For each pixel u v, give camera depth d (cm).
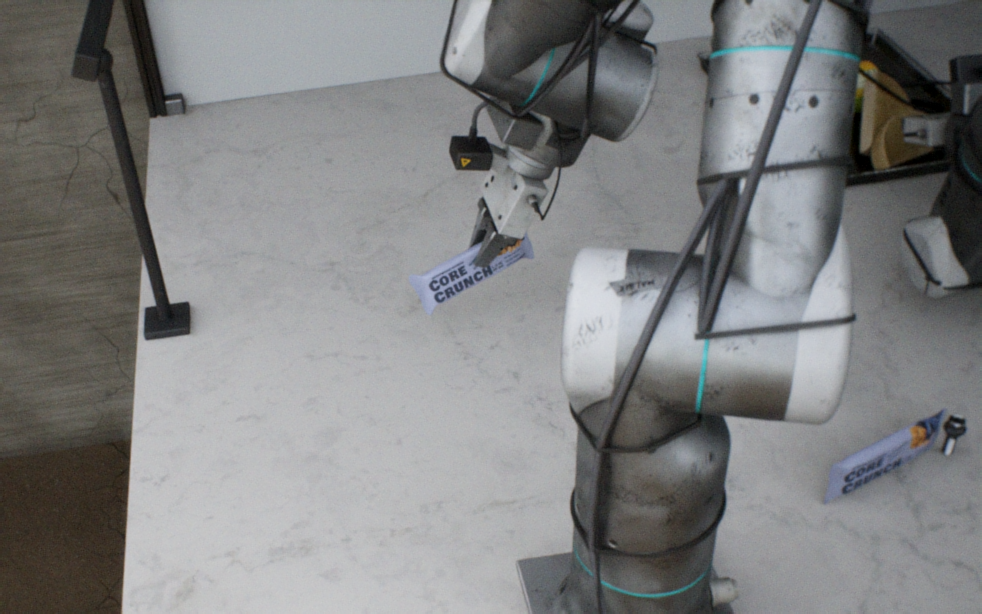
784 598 114.3
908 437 121.9
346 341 150.0
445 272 143.8
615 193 170.7
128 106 206.4
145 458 136.8
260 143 190.5
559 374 141.8
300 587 120.4
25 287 227.7
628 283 84.6
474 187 175.1
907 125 155.2
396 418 138.3
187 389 145.5
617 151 179.4
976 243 128.1
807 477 125.9
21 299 229.3
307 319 154.2
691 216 164.6
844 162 82.0
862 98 177.1
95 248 224.2
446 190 175.1
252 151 188.8
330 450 135.2
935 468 125.3
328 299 157.1
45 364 240.3
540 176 135.1
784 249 81.7
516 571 119.6
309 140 189.9
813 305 81.3
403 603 117.7
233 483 132.5
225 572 122.7
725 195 81.9
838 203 83.0
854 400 134.2
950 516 120.2
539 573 117.9
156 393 145.4
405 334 150.1
